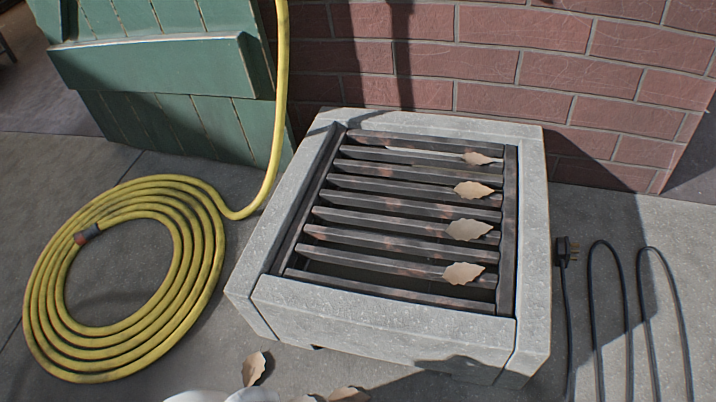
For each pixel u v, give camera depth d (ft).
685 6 1.511
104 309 2.334
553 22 1.841
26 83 5.462
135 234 2.761
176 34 2.219
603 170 2.435
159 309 2.246
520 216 1.858
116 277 2.506
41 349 2.149
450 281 1.689
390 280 2.040
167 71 2.405
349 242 1.966
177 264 2.477
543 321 1.469
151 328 2.155
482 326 1.497
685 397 1.546
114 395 1.924
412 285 2.005
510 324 1.484
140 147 3.414
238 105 2.553
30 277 2.509
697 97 1.823
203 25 2.131
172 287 2.341
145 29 2.287
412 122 2.400
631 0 1.605
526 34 1.941
